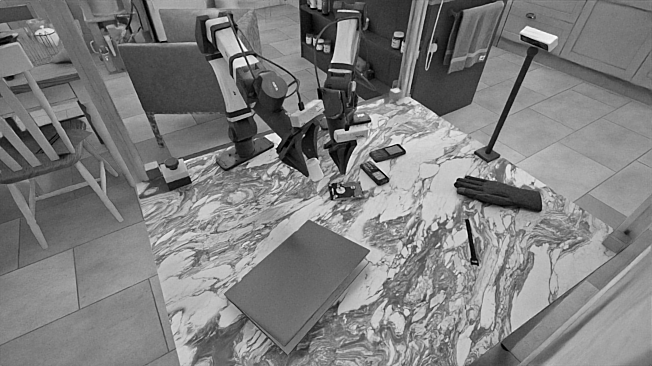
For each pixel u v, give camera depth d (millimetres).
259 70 795
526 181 1033
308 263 775
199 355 669
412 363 656
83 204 1975
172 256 841
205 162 1109
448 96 2539
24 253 1725
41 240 1708
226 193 1003
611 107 2731
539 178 2115
